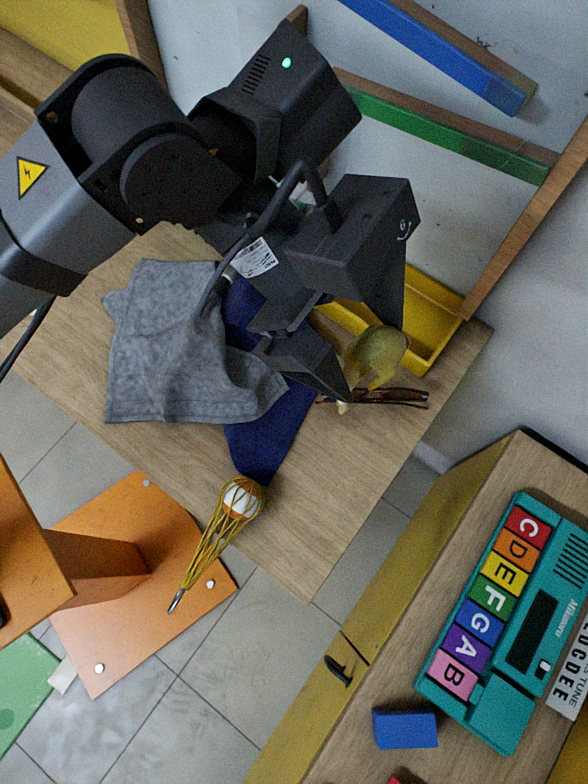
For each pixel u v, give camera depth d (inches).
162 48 26.73
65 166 9.43
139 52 26.05
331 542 24.42
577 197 19.25
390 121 19.28
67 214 9.54
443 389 27.23
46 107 9.73
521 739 27.36
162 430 26.27
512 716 26.38
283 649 48.09
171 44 26.04
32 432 55.21
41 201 9.56
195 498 25.08
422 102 19.43
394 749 27.14
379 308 16.66
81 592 36.07
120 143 9.08
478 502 31.75
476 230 22.99
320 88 11.02
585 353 25.63
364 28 18.67
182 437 26.15
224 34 23.22
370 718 27.63
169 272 28.57
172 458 25.76
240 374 25.87
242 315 26.81
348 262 10.03
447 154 20.74
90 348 27.85
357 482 25.44
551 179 17.19
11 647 47.74
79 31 30.84
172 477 25.43
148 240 30.36
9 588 23.57
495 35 16.07
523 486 32.14
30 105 34.04
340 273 10.31
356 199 10.90
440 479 48.72
